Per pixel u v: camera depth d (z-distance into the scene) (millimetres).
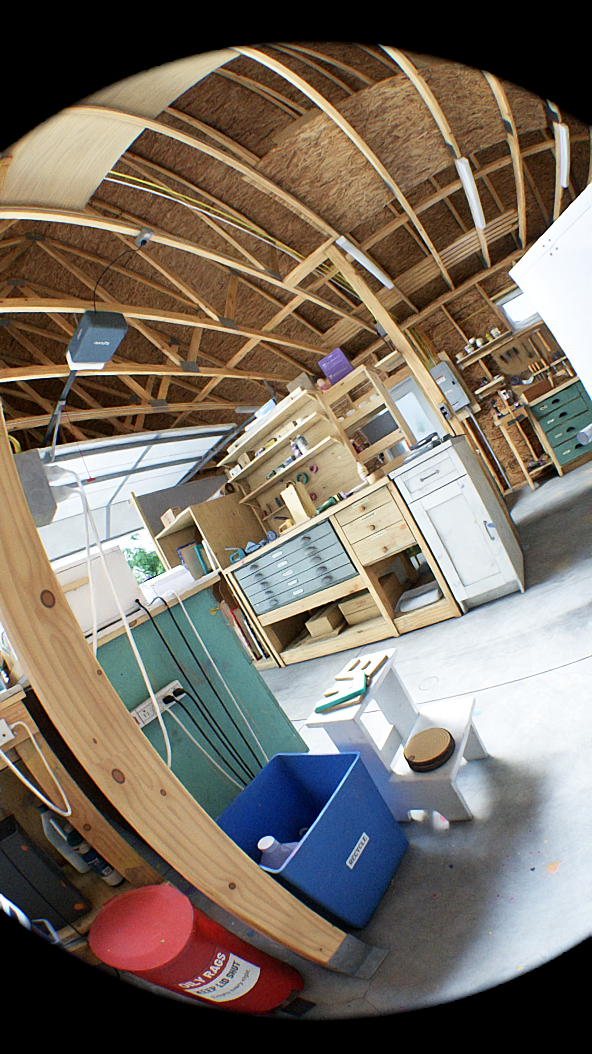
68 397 4412
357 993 256
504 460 4456
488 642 1511
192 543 3318
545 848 466
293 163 1422
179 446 4104
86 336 1653
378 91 895
